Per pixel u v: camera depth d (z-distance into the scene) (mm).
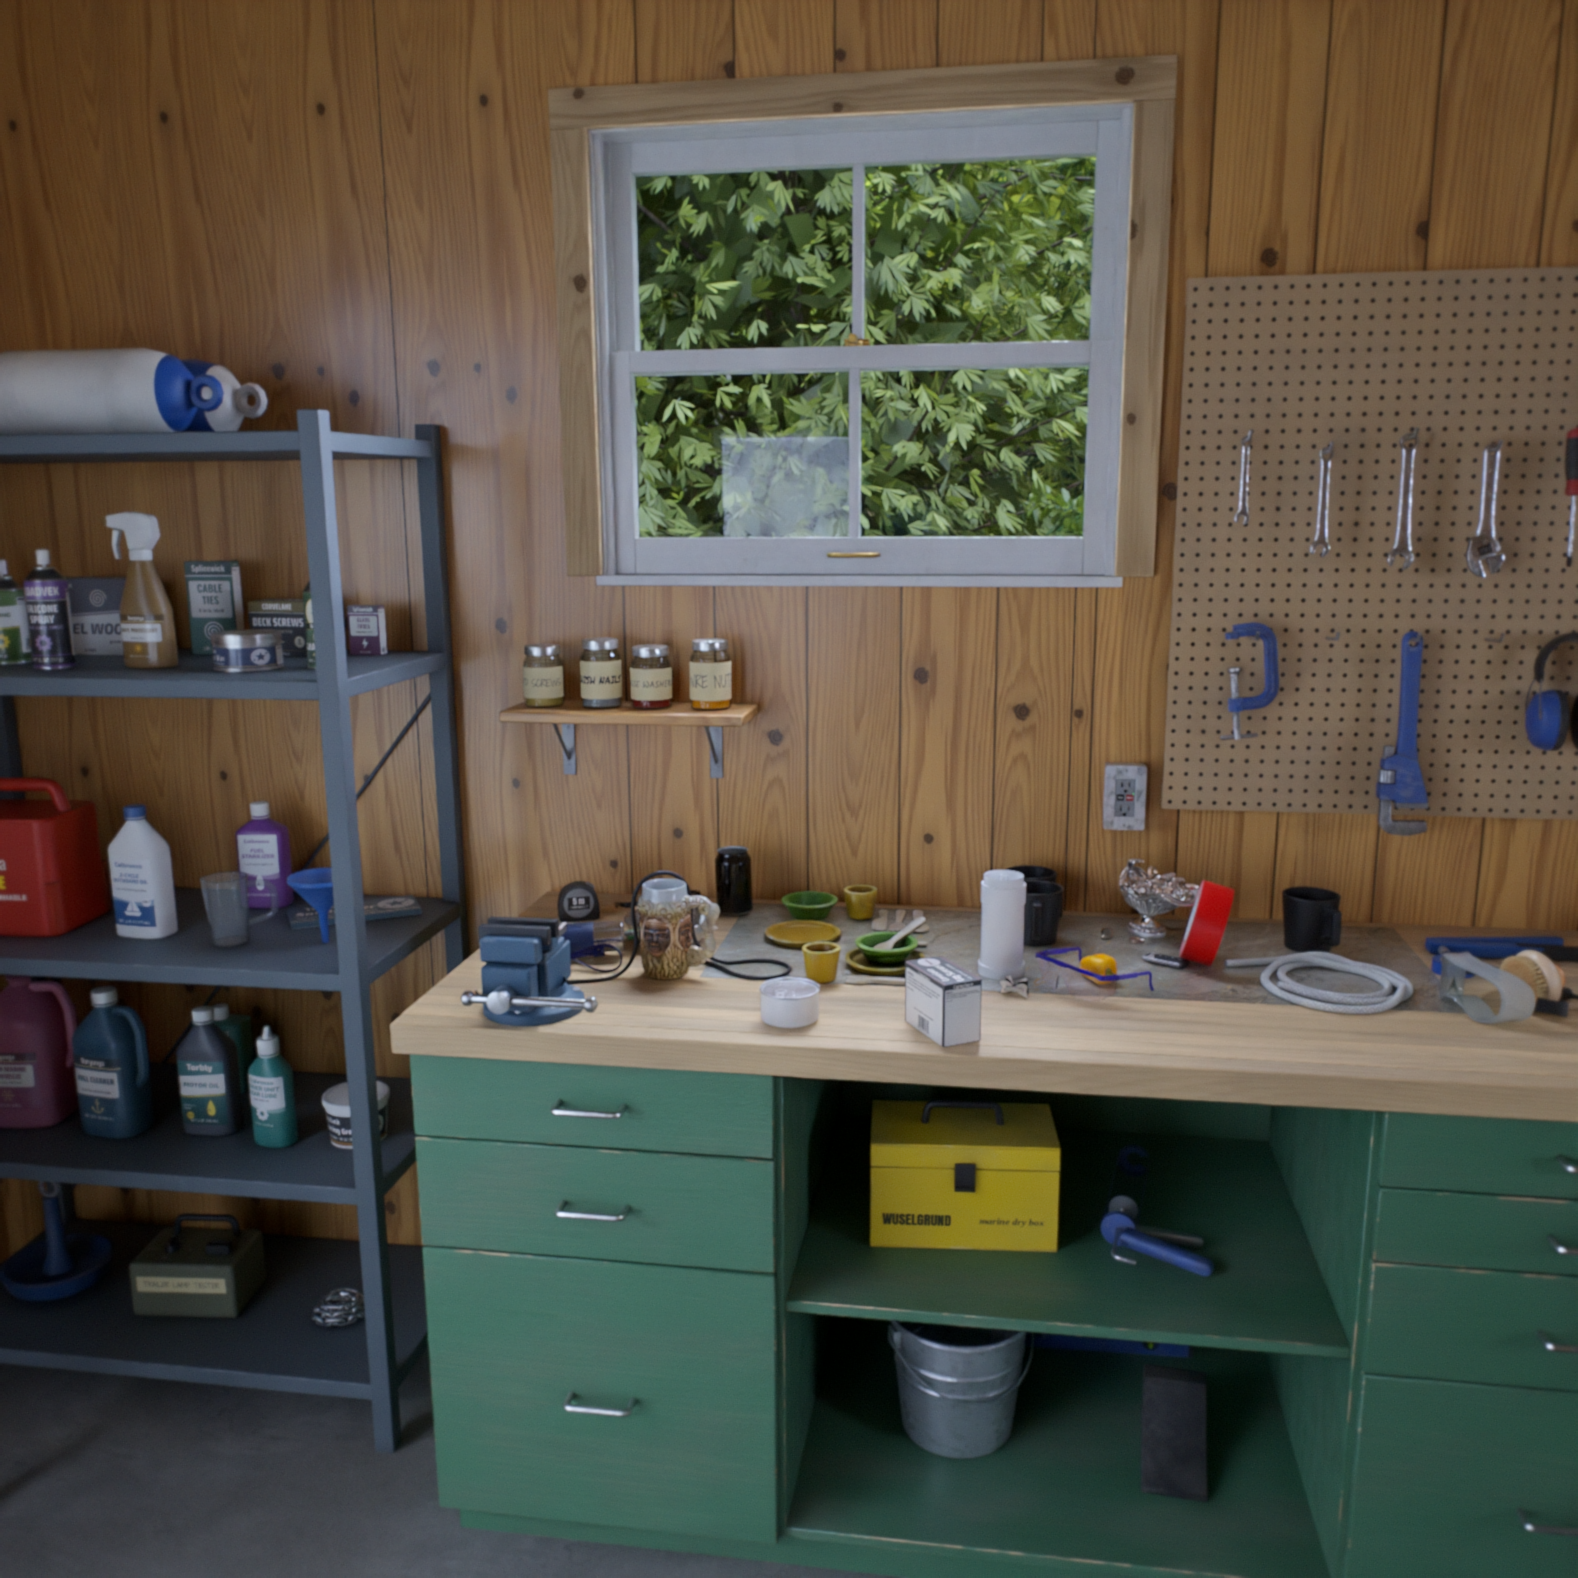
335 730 2182
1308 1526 2106
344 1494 2342
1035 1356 2527
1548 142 2161
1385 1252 1856
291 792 2721
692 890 2549
